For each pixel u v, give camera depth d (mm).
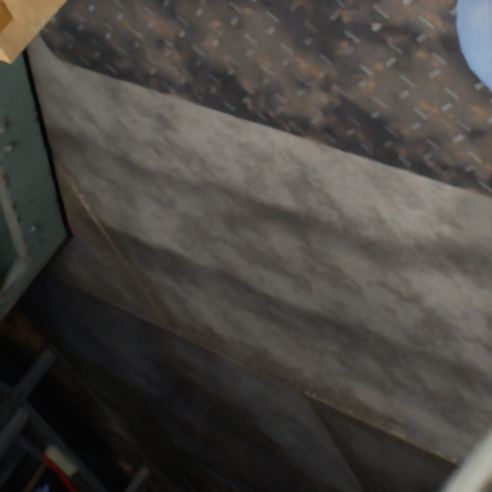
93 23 2257
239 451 4007
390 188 2082
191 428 4150
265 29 1919
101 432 5111
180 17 2048
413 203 2075
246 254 2686
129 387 4222
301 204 2333
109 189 2877
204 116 2290
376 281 2398
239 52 2023
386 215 2165
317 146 2121
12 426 4574
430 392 2669
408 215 2117
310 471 3702
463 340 2370
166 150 2511
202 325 3243
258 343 3089
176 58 2172
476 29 67
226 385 3533
